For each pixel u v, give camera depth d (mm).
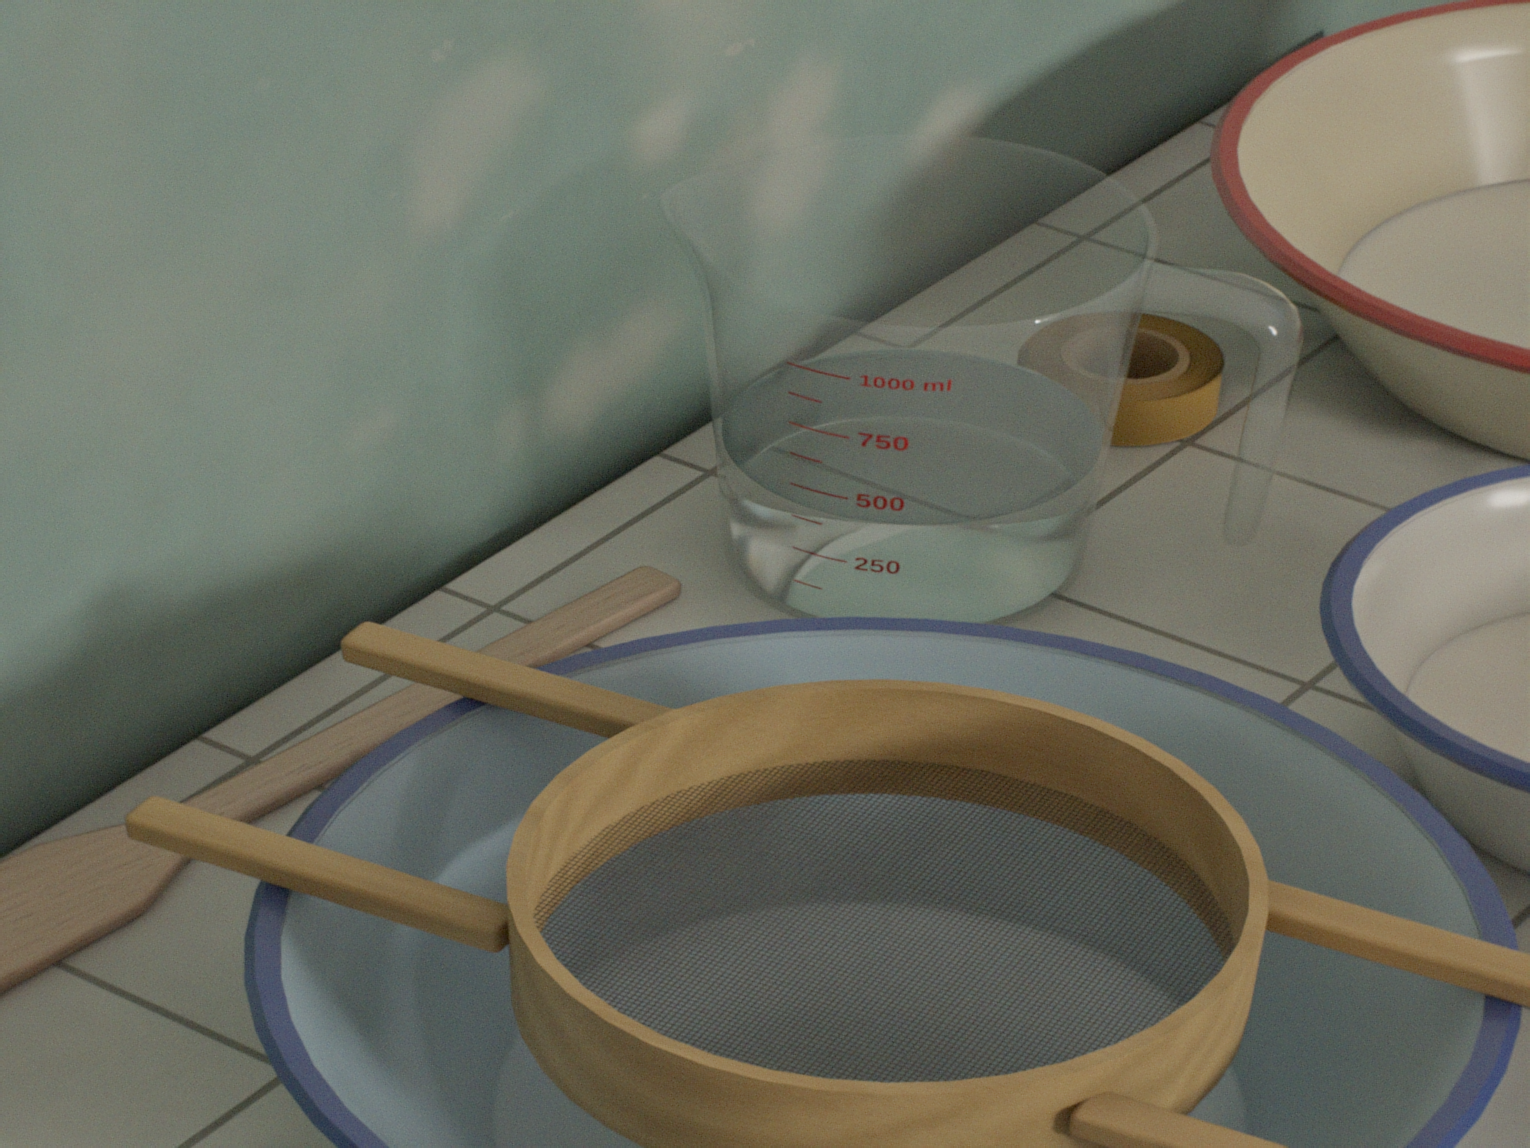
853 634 1026
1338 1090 945
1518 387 1167
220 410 1053
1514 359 1141
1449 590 1105
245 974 911
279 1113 981
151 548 1060
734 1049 898
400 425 1125
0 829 1072
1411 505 1091
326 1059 901
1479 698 1088
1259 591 1173
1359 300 1165
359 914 958
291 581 1122
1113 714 1018
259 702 1121
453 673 991
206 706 1121
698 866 1032
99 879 1045
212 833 936
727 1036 1001
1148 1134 855
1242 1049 990
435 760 987
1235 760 1003
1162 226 1353
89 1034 1004
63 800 1089
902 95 1256
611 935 930
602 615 1148
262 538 1099
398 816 978
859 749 985
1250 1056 986
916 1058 995
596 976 1018
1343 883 978
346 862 928
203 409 1046
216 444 1059
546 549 1186
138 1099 984
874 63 1232
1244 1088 983
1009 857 956
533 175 1113
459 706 994
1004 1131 862
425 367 1120
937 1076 990
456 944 986
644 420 1233
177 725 1114
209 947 1033
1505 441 1219
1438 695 1089
